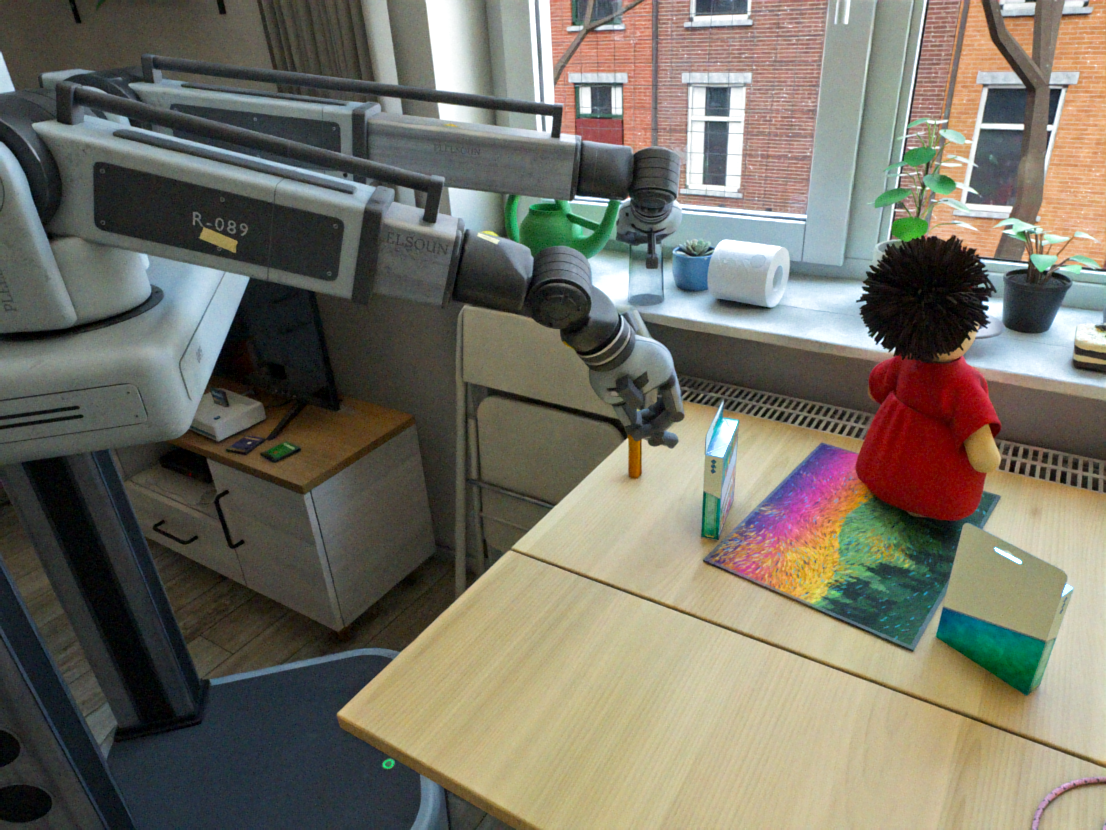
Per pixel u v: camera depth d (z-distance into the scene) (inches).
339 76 57.09
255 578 72.68
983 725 27.07
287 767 48.91
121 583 46.39
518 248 27.90
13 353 24.05
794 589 33.51
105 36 75.21
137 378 24.21
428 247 26.24
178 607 78.40
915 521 37.36
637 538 37.43
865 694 28.50
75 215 24.50
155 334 25.13
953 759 25.94
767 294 48.28
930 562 34.65
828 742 26.77
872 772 25.67
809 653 30.39
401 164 36.45
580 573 35.40
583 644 31.42
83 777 36.22
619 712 28.34
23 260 23.35
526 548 37.15
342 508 65.37
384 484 69.25
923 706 27.90
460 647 31.61
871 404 49.98
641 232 42.99
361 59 55.35
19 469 41.75
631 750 26.88
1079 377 39.07
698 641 31.25
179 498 76.57
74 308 25.34
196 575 82.82
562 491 57.66
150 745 50.91
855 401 50.47
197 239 25.13
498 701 29.06
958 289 31.81
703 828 24.24
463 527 63.64
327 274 26.04
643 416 34.45
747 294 48.82
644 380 30.89
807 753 26.43
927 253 32.20
